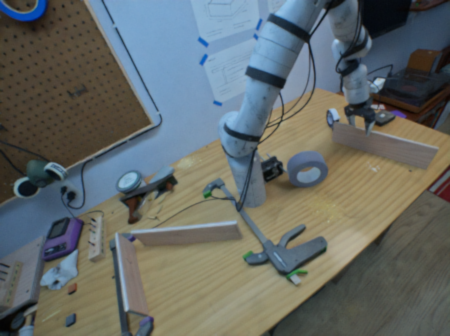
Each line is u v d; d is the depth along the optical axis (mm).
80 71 578
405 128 779
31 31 473
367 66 1333
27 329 538
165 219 727
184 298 517
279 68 381
